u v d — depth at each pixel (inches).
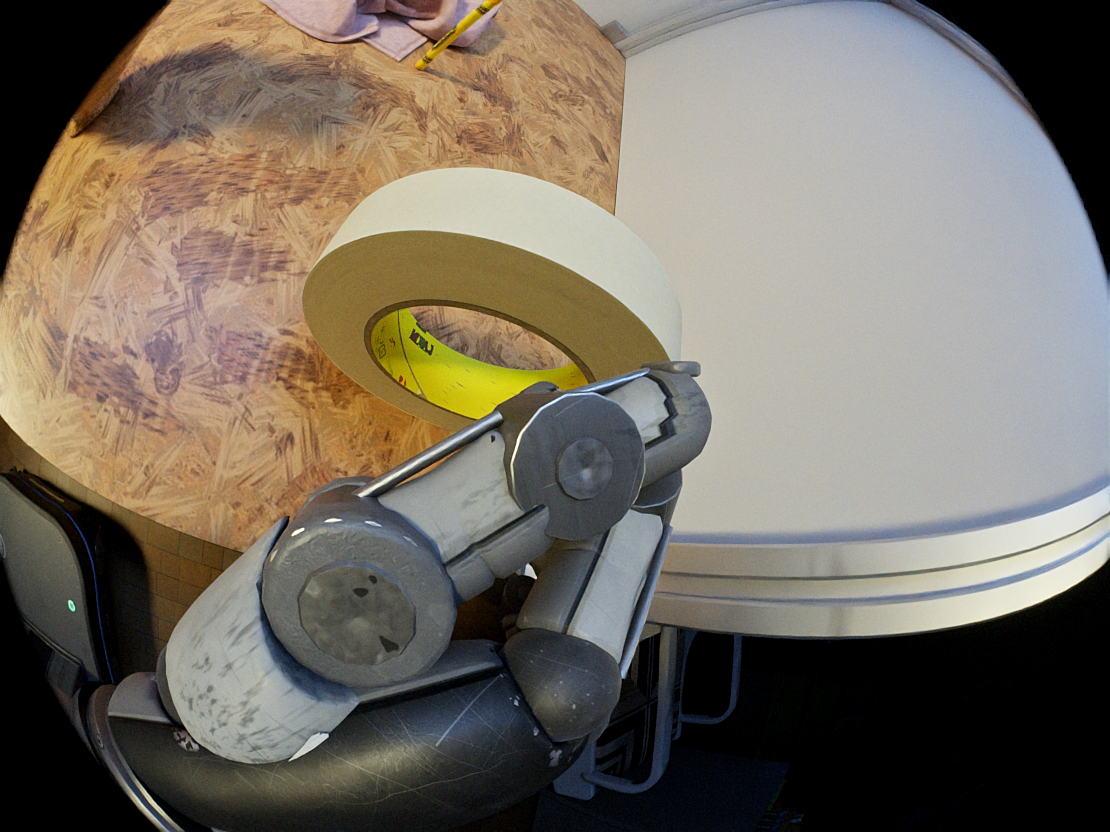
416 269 3.43
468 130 8.87
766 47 11.43
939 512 4.78
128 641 13.66
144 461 3.45
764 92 10.79
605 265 3.33
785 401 7.87
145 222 3.16
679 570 6.71
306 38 4.76
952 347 5.22
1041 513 2.16
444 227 2.95
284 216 5.38
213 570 23.41
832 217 8.00
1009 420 3.85
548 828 40.01
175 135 3.10
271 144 4.92
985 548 3.02
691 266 10.83
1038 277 2.98
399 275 3.55
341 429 6.20
